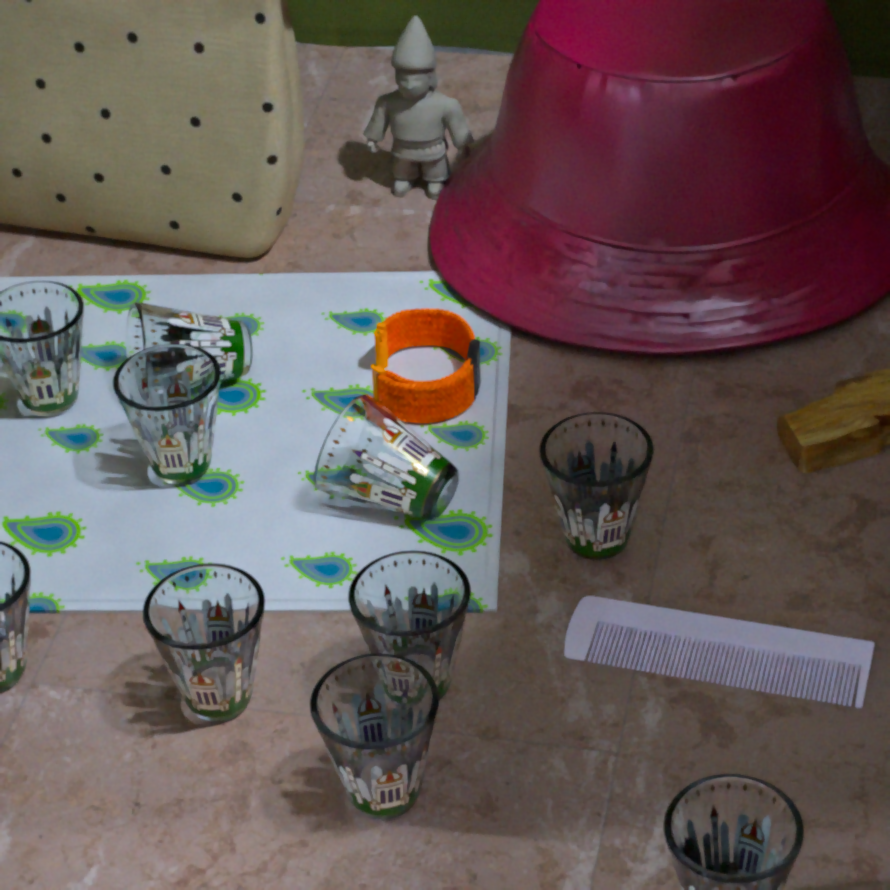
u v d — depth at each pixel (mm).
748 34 1045
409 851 826
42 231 1177
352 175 1205
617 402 1034
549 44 1054
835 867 810
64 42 1093
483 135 1231
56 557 965
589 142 1043
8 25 1097
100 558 963
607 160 1043
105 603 940
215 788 856
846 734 861
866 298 1076
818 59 1047
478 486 988
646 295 1061
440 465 957
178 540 970
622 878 811
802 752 855
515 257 1090
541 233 1079
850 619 912
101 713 892
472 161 1176
